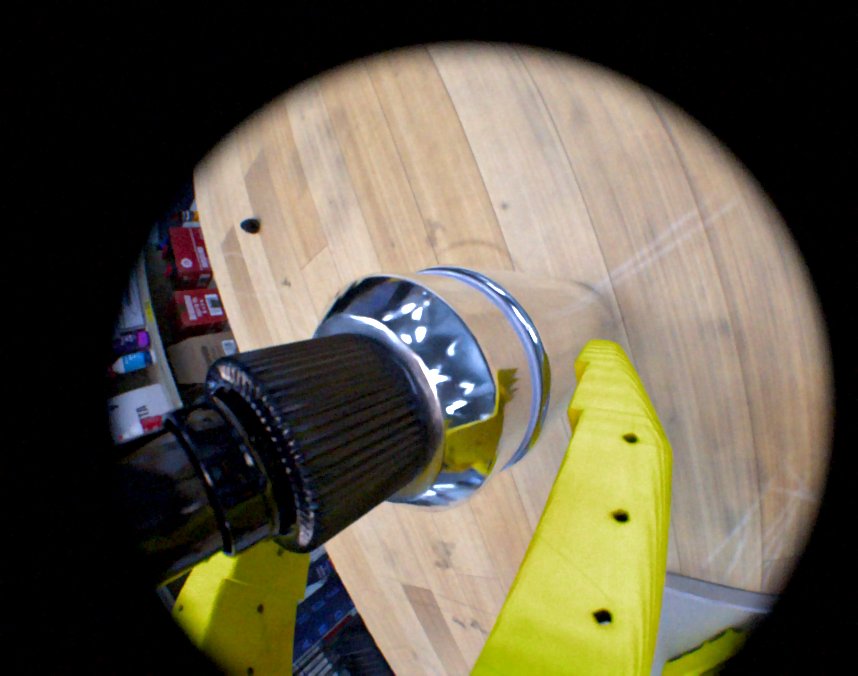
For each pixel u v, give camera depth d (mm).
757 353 114
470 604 256
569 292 95
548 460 178
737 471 130
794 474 117
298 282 244
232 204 265
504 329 53
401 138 163
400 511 264
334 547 353
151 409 1265
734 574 142
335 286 223
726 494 135
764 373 115
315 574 1678
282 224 235
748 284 109
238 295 301
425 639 316
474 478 51
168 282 1618
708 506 141
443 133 150
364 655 1872
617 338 141
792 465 117
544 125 127
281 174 219
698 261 116
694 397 132
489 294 58
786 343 107
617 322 139
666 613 152
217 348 1547
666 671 152
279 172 220
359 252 202
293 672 1523
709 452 134
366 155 177
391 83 154
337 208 201
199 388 1516
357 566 338
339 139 183
